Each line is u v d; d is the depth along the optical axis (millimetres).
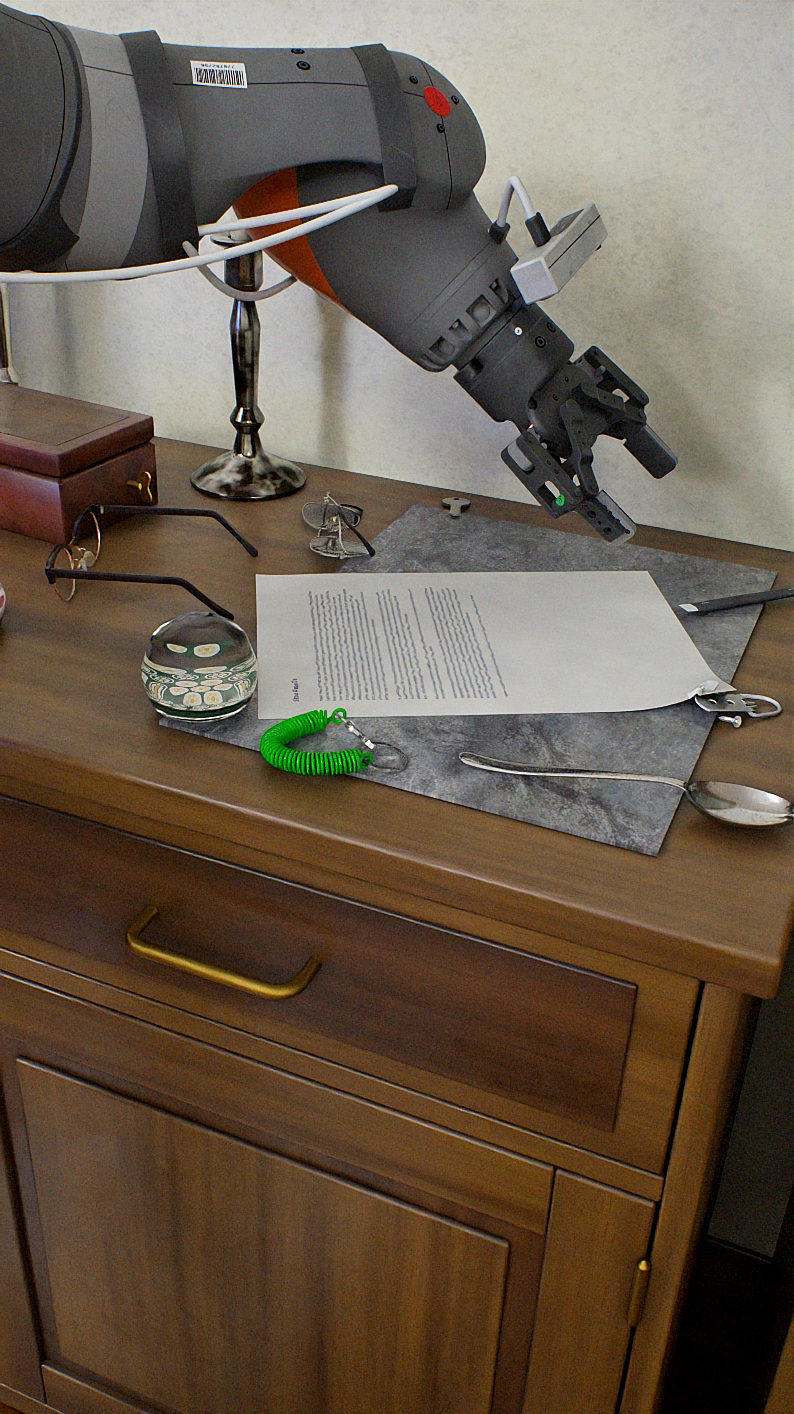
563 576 976
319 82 756
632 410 935
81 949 833
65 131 692
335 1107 809
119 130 709
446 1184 800
